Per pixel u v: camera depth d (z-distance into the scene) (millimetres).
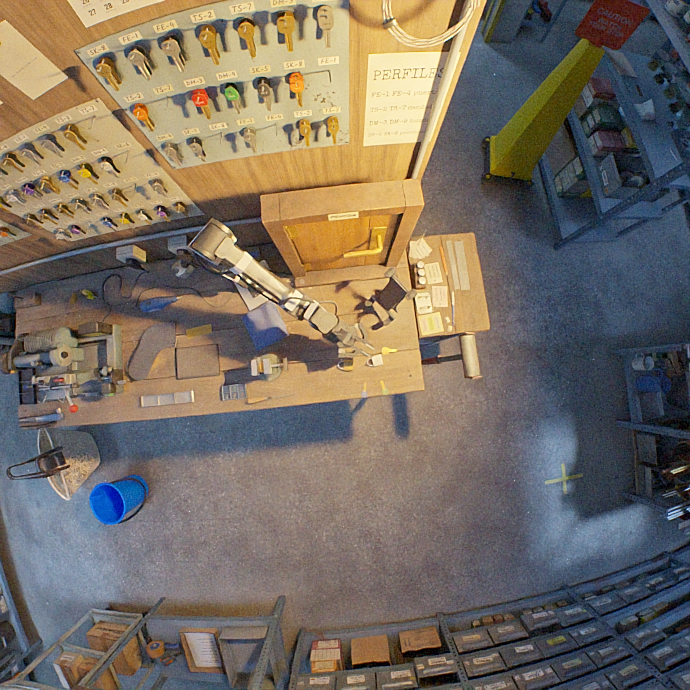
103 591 1822
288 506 1884
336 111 542
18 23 237
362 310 1074
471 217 2040
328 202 657
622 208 1412
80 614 1799
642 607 1440
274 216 655
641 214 1556
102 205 674
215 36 357
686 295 2004
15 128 395
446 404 1938
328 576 1848
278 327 1043
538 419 1930
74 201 656
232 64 414
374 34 395
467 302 1118
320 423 1927
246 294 1069
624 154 1550
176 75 411
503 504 1886
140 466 1900
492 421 1929
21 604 1787
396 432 1924
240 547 1861
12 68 285
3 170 469
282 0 326
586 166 1597
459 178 2064
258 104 501
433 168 2070
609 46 1024
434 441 1919
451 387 1947
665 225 2049
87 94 394
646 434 1722
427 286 1122
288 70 442
